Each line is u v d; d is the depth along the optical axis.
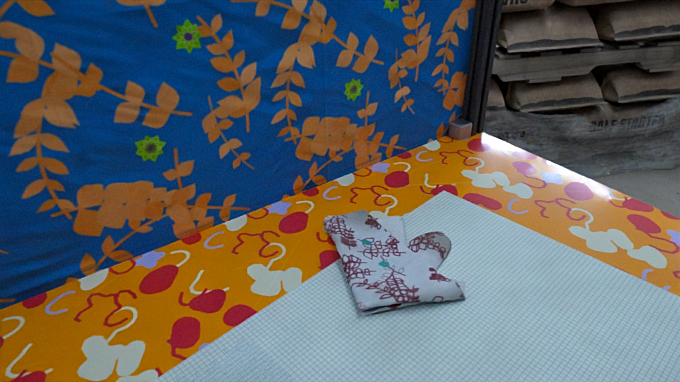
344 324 0.506
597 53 1.958
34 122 0.476
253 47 0.576
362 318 0.512
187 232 0.635
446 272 0.568
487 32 0.763
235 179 0.643
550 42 1.890
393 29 0.689
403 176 0.753
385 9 0.665
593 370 0.452
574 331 0.491
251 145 0.634
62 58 0.466
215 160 0.613
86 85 0.489
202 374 0.459
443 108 0.827
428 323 0.504
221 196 0.641
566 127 2.134
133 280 0.571
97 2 0.463
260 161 0.654
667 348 0.471
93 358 0.478
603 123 2.131
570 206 0.674
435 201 0.692
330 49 0.641
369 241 0.614
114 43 0.487
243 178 0.650
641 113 2.145
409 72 0.744
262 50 0.585
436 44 0.751
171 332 0.503
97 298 0.547
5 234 0.505
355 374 0.455
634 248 0.596
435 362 0.464
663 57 2.019
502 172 0.755
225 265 0.589
